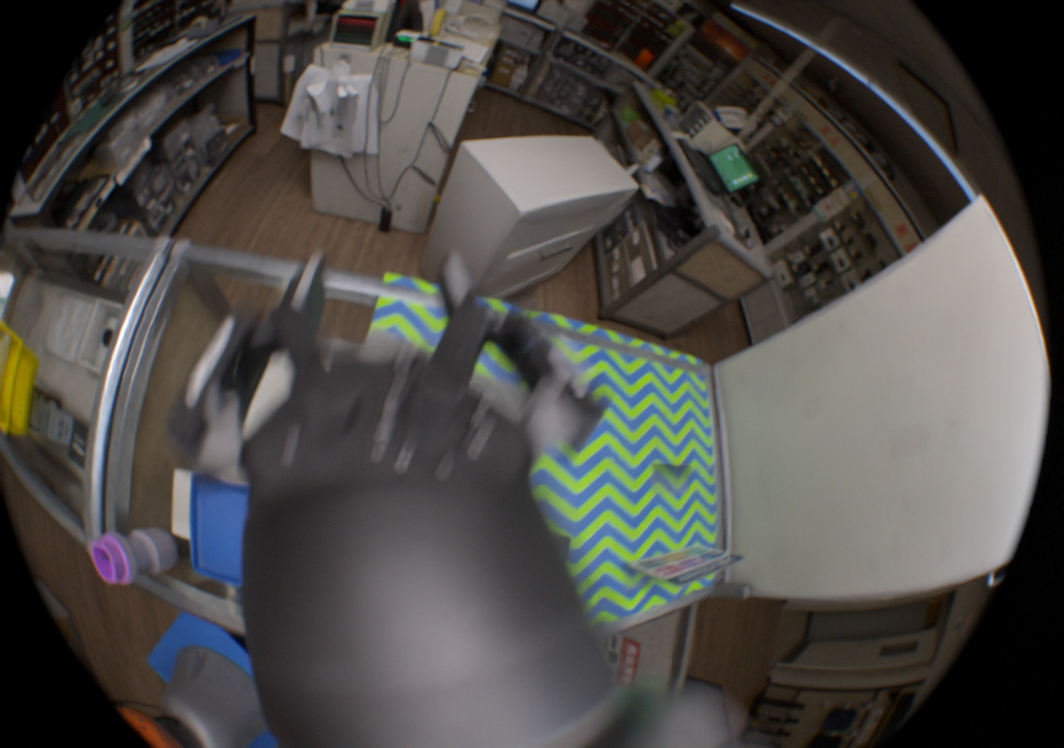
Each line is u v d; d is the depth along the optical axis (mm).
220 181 1219
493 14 1226
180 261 344
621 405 606
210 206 1161
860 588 247
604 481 534
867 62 530
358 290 474
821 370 474
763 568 481
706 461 659
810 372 500
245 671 260
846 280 1795
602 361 624
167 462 369
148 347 294
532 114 2671
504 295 1668
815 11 554
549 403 108
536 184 995
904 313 290
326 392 70
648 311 1846
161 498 330
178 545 338
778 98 2273
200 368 68
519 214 927
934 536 140
